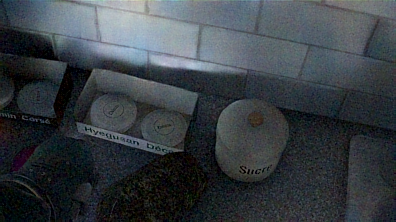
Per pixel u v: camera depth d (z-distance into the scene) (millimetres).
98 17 794
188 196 714
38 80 869
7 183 362
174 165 718
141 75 884
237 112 777
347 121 877
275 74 821
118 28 804
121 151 823
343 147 849
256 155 744
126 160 815
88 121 849
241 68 825
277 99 865
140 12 771
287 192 800
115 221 669
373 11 681
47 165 425
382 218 856
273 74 822
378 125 866
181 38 796
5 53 908
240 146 748
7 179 373
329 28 721
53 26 828
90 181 513
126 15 779
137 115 860
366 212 784
